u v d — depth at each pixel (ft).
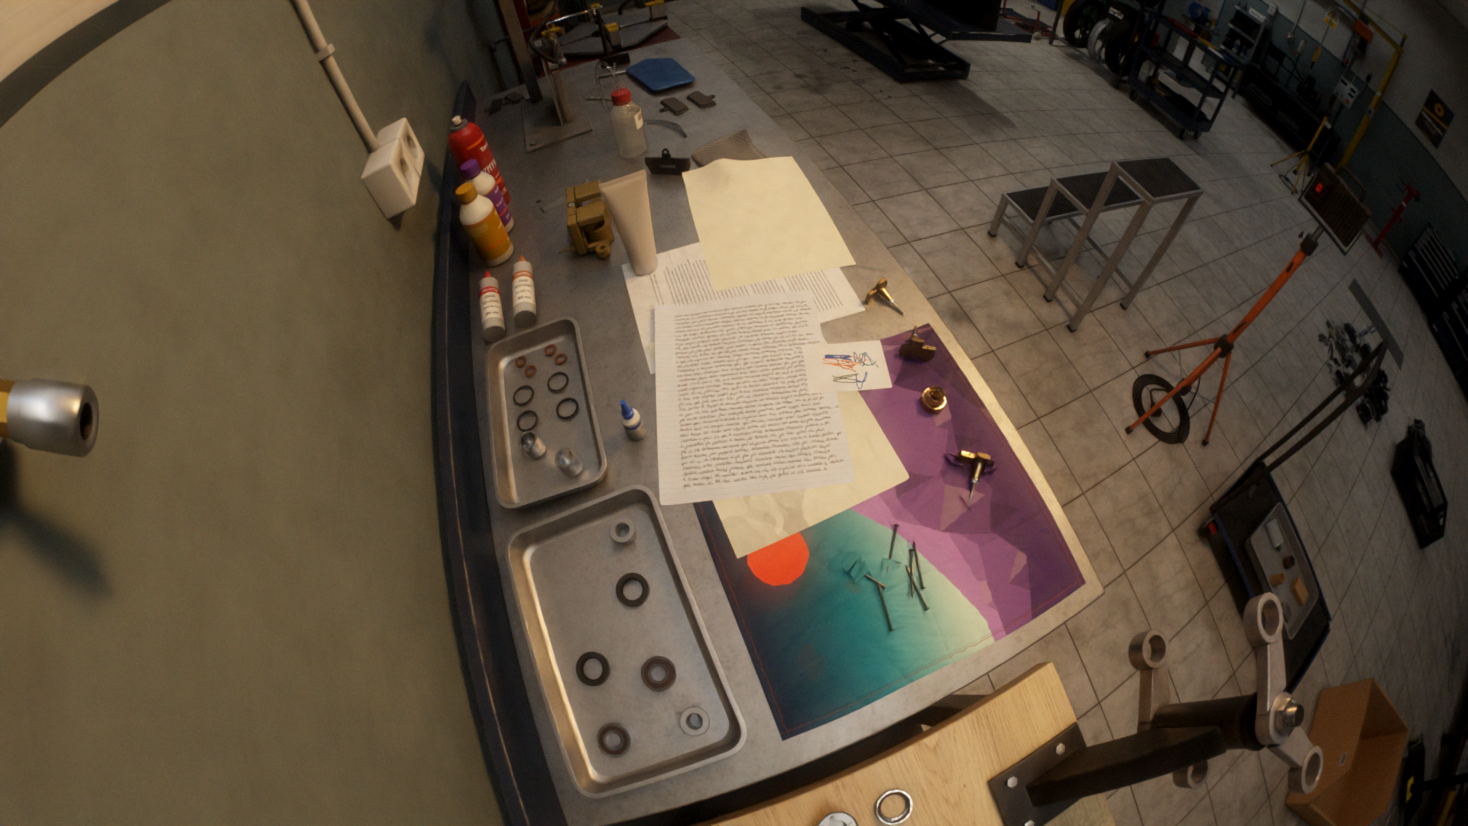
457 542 1.505
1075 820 1.328
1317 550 3.636
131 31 0.288
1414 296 5.737
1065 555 1.573
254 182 0.877
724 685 1.408
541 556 1.733
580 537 1.759
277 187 0.992
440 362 1.873
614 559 1.714
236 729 0.476
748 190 2.582
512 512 1.826
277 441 0.879
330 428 1.118
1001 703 1.632
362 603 1.017
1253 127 9.649
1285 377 4.942
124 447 0.420
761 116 3.018
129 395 0.446
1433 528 2.611
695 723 1.437
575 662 1.548
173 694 0.376
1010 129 7.942
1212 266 6.104
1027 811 1.377
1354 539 3.492
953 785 1.504
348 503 1.108
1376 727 1.781
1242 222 6.767
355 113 1.486
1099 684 3.650
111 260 0.397
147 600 0.395
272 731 0.557
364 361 1.396
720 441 1.897
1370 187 6.746
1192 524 4.220
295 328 1.038
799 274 2.275
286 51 0.981
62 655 0.187
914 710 1.399
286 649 0.695
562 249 2.413
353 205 1.484
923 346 1.954
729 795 3.105
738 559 1.688
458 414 1.837
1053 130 8.000
